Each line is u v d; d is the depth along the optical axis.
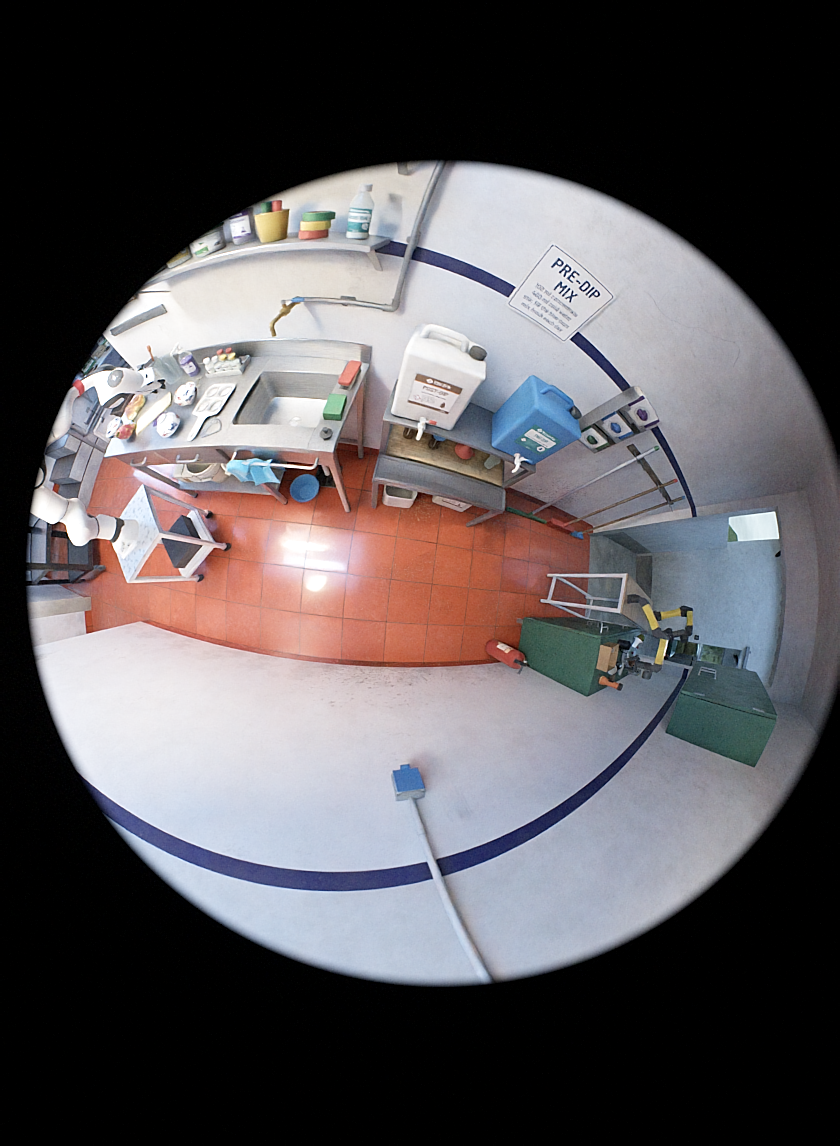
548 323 0.361
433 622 1.629
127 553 0.334
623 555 2.793
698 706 0.412
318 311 0.330
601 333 0.319
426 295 0.327
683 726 0.441
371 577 1.469
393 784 0.430
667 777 0.281
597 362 0.445
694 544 1.749
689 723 0.420
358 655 1.425
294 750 0.474
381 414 1.000
